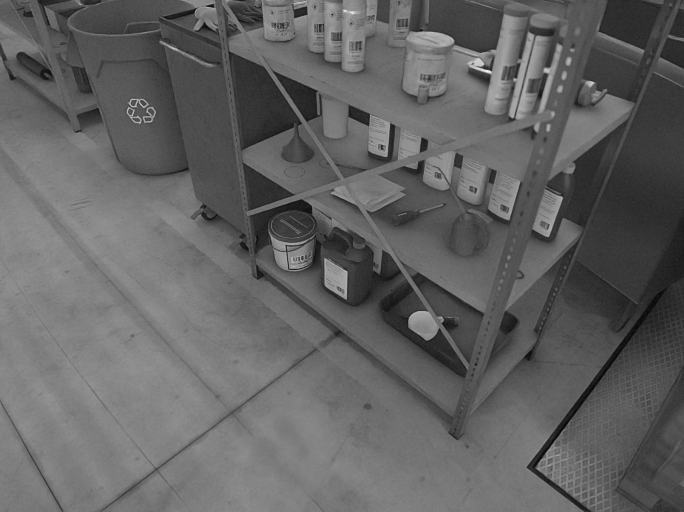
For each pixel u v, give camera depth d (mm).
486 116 1216
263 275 2268
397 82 1357
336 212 1594
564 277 1651
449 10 2134
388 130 1737
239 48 1554
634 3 2569
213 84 1889
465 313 1955
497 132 1041
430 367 1770
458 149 1140
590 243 1984
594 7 807
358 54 1375
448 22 2169
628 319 2024
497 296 1330
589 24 824
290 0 1523
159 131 2692
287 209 2359
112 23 2771
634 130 1630
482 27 2017
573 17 836
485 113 1227
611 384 1866
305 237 2001
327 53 1449
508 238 1150
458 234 1412
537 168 1015
